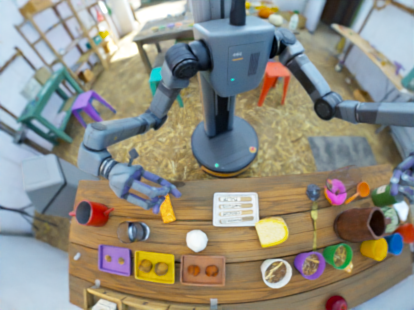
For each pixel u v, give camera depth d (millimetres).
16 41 880
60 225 1284
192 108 1797
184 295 397
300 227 460
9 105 1016
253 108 1729
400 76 973
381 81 1412
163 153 1568
